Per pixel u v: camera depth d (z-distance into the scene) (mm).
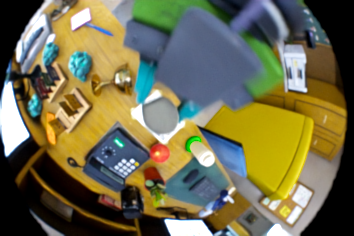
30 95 118
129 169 329
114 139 290
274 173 476
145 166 386
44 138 185
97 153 275
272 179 458
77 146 263
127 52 266
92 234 153
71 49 180
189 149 429
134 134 340
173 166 439
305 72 440
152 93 330
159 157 312
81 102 222
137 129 340
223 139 533
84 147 276
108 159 295
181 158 444
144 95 109
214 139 540
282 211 359
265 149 667
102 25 201
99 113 279
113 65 261
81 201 285
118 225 233
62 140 231
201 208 727
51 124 151
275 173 470
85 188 297
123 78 208
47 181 162
